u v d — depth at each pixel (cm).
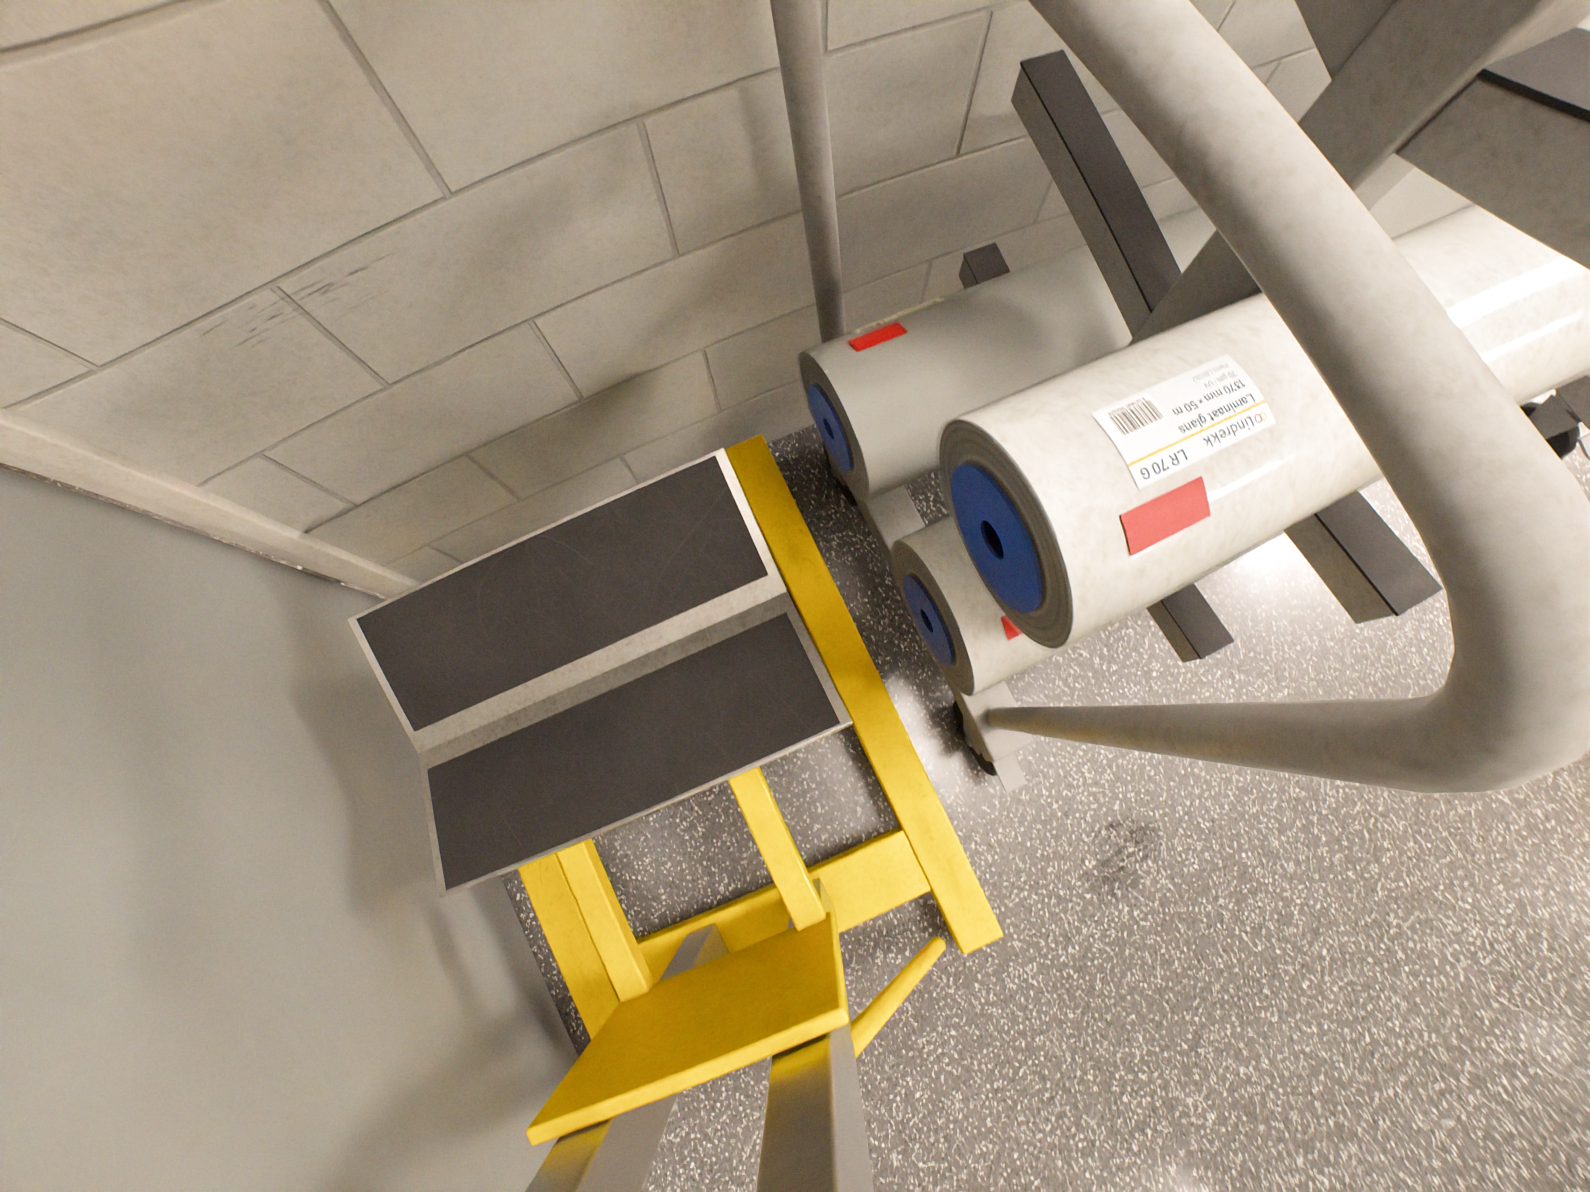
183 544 67.2
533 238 57.4
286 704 73.9
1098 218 52.6
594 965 89.2
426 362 65.3
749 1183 93.9
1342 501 44.2
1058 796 106.4
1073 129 51.5
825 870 91.5
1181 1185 91.8
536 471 95.2
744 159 59.2
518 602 66.3
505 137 46.9
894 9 49.6
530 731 65.9
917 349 61.3
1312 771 22.0
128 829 48.4
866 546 116.4
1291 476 34.0
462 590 65.5
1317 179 13.6
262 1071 49.8
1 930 38.9
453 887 58.6
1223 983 98.4
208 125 36.5
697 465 67.0
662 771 61.6
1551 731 13.0
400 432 73.3
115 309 43.7
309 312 52.7
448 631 65.8
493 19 38.6
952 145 68.0
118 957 43.8
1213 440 32.9
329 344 56.9
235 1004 50.3
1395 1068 94.4
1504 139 25.7
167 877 49.7
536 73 43.3
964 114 64.2
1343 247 13.4
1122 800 105.8
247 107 36.6
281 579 82.7
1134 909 101.8
